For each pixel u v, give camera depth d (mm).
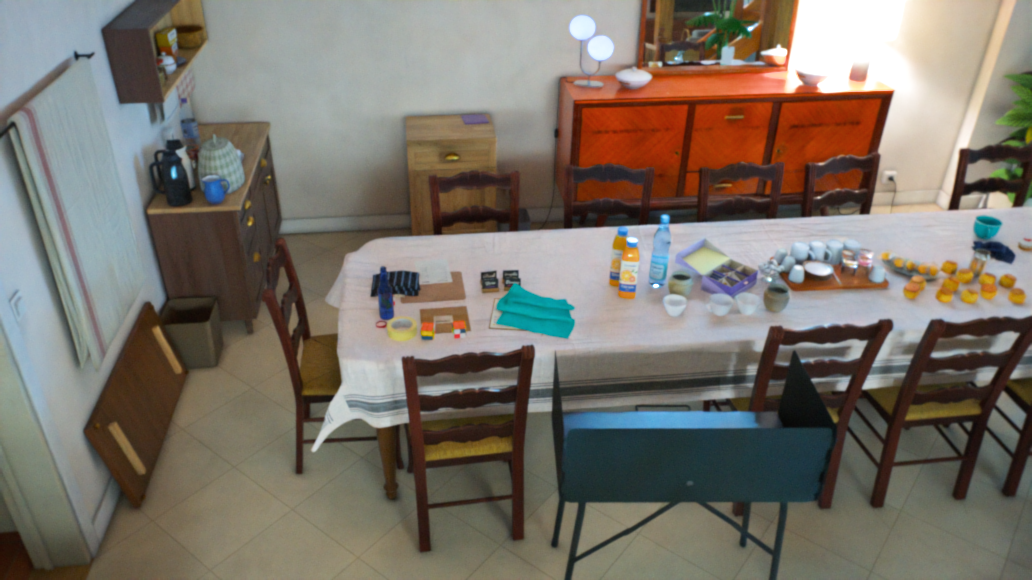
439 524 3317
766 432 2423
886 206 5900
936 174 5834
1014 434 3804
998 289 3456
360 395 3017
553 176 5499
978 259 3496
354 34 4856
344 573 3107
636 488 2544
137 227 3890
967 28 5275
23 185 2775
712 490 2551
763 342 3086
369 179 5359
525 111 5233
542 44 5016
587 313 3279
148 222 4054
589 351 3013
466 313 3267
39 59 2949
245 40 4803
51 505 2955
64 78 2982
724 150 5037
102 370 3369
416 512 3372
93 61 3458
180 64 4225
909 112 5548
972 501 3442
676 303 3296
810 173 4141
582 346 3049
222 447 3699
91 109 3207
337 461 3625
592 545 3229
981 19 5253
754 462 2488
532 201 5581
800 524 3328
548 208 5609
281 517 3344
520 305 3293
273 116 5063
